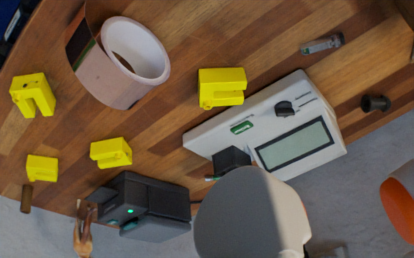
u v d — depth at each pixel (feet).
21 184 2.234
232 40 1.339
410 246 1.722
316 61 1.479
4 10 3.260
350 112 1.861
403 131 2.038
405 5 0.930
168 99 1.615
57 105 1.554
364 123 1.983
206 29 1.279
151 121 1.749
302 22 1.279
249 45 1.370
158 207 2.175
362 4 1.200
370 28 1.313
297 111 1.630
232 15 1.230
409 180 0.223
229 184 0.215
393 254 1.788
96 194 2.112
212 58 1.416
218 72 1.448
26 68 1.317
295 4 1.200
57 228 4.235
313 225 2.315
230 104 1.544
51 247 4.020
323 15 1.250
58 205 2.598
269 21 1.267
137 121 1.736
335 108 1.812
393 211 0.240
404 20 1.268
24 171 2.073
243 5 1.193
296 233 0.167
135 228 2.172
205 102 1.495
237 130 1.691
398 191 0.226
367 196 2.095
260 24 1.278
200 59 1.414
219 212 0.207
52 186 2.291
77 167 2.083
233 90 1.533
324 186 2.369
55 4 1.079
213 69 1.457
